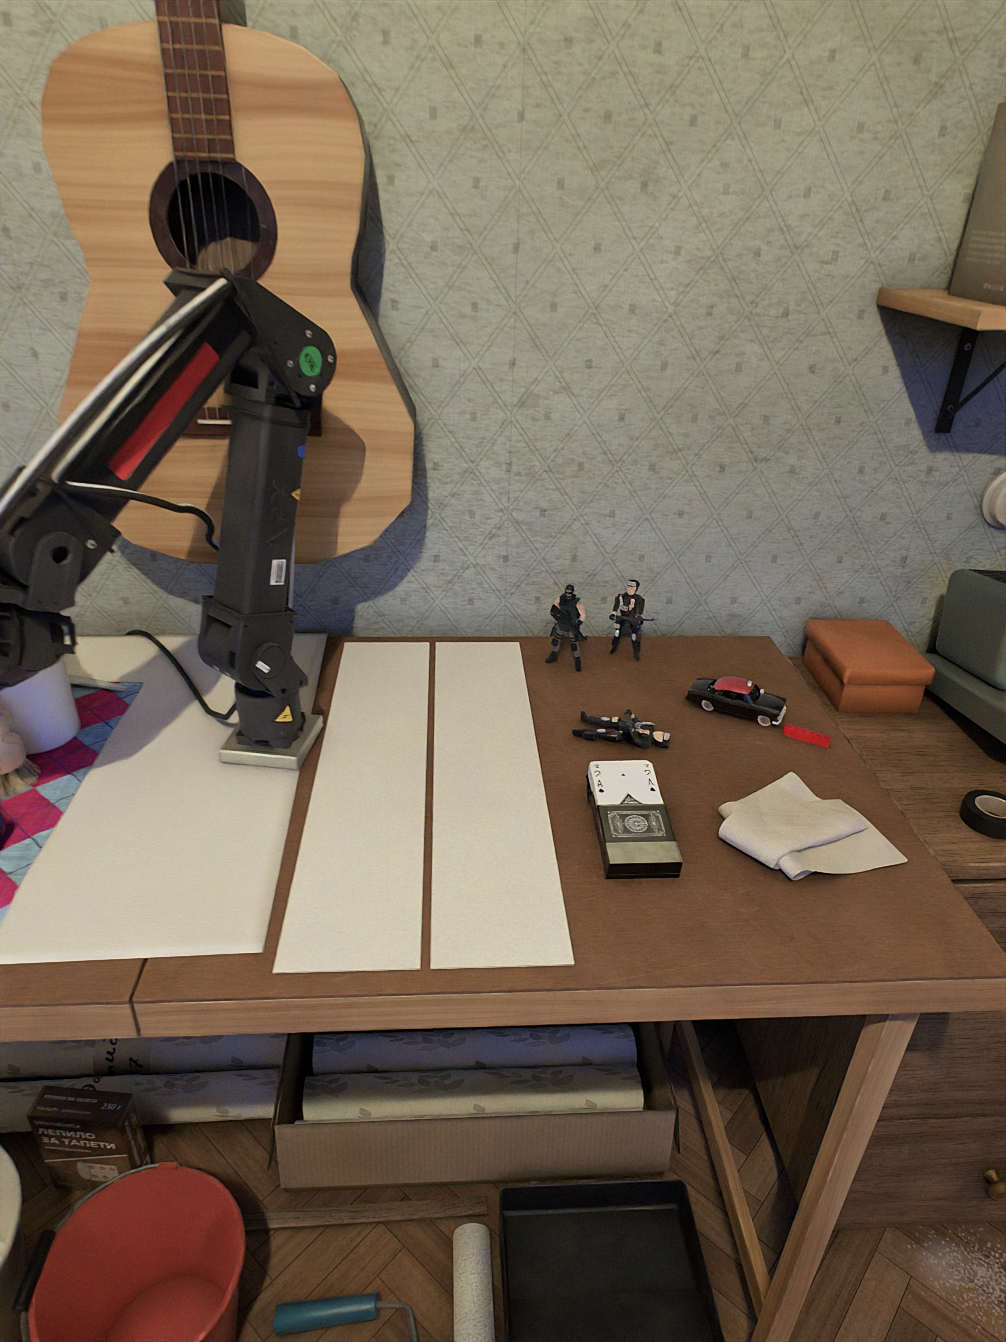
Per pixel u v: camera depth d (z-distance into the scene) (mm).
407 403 895
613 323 956
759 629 1161
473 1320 1075
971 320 787
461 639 1086
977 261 841
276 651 773
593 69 839
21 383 949
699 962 635
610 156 876
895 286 955
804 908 687
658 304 949
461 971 621
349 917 662
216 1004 598
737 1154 1326
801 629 1165
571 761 857
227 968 617
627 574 1109
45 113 729
